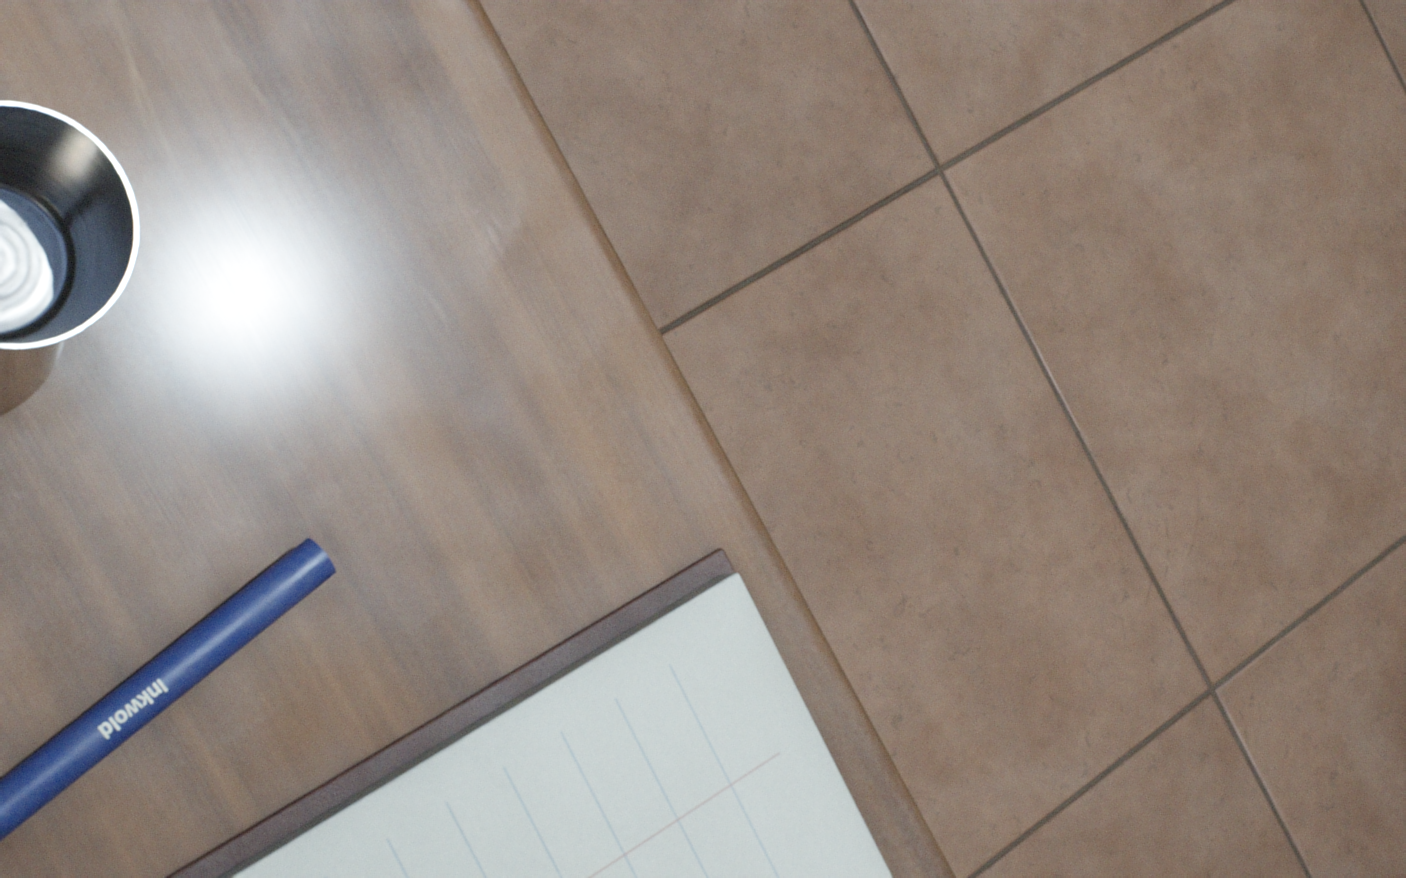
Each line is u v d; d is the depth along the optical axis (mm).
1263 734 1506
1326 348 1572
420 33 490
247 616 445
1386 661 1560
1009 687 1422
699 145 1375
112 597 446
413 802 454
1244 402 1534
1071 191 1493
